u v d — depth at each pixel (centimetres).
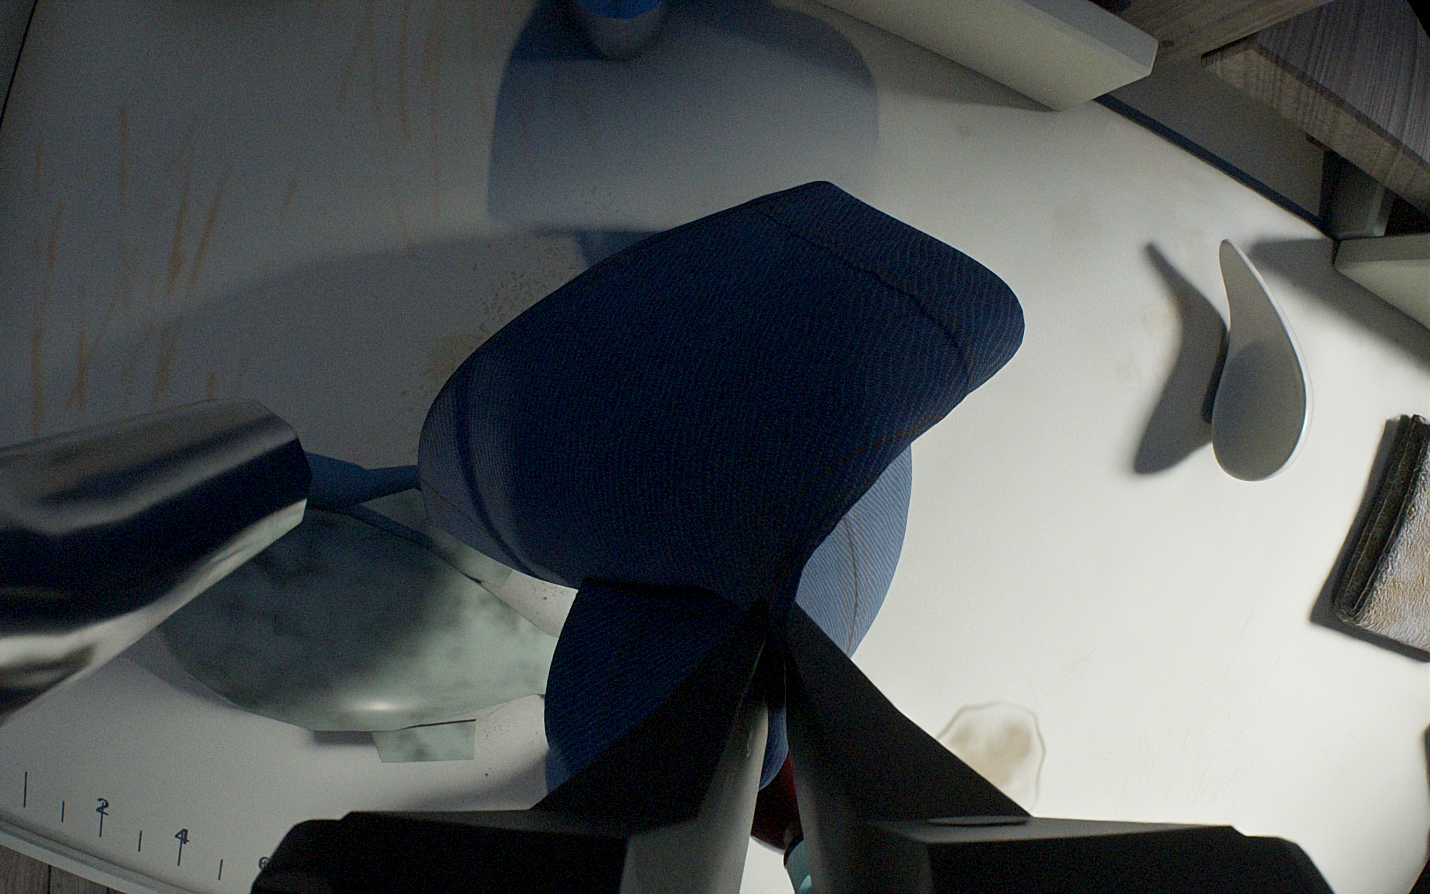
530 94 32.1
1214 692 40.5
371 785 37.3
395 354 33.7
